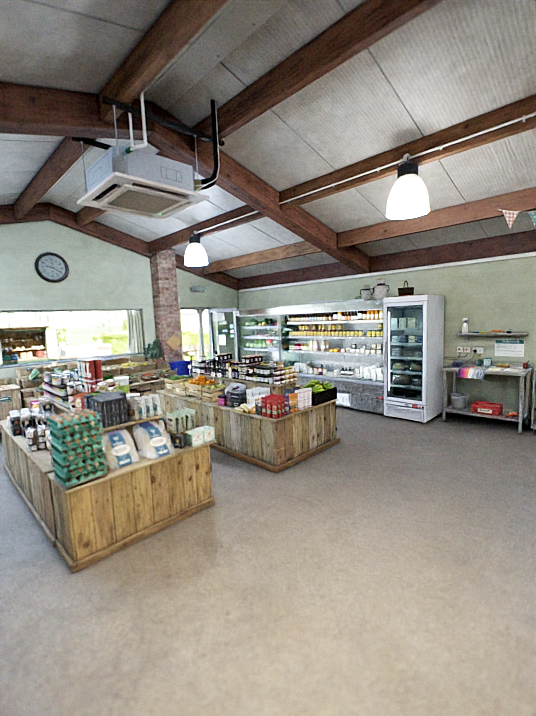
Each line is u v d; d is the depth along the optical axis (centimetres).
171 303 793.0
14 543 294.1
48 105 293.6
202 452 333.6
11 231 606.8
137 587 239.6
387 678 173.2
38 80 280.7
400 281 648.3
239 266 778.0
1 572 259.8
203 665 183.6
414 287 631.6
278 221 521.4
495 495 337.8
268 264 804.3
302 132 370.9
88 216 623.2
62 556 272.0
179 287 843.1
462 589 226.2
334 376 697.2
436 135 344.8
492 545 266.9
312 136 374.7
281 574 246.0
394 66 283.0
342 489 361.7
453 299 588.6
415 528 291.8
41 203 625.6
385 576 240.1
